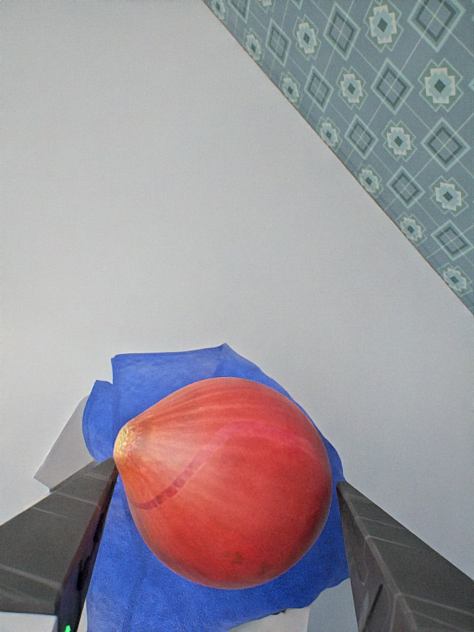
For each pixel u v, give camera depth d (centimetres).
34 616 9.2
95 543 12.6
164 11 50.0
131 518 24.3
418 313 43.5
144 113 46.1
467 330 43.7
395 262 44.8
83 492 12.9
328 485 14.9
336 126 44.7
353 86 39.8
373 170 44.0
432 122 35.2
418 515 38.3
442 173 37.3
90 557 12.2
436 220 40.9
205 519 12.5
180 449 13.0
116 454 13.6
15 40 46.6
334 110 43.6
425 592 10.8
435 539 37.9
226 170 45.4
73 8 48.7
